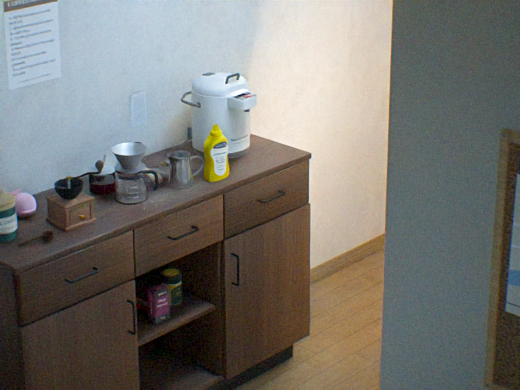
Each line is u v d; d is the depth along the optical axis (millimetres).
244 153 4289
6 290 3533
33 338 3574
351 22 5000
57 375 3678
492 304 2142
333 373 4494
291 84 4818
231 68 4548
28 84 3886
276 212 4249
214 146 4020
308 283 4478
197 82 4218
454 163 2145
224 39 4485
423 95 2158
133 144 3931
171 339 4429
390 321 2354
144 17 4177
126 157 3834
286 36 4730
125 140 4246
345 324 4847
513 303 2112
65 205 3685
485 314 2178
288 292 4404
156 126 4338
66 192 3695
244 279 4208
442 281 2233
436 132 2157
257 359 4365
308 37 4826
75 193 3704
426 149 2184
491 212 2112
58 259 3575
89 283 3685
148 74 4252
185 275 4274
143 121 4278
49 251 3569
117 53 4127
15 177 3936
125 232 3749
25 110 3903
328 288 5147
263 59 4665
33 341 3577
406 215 2257
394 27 2168
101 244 3684
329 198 5169
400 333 2343
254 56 4624
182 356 4399
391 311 2346
